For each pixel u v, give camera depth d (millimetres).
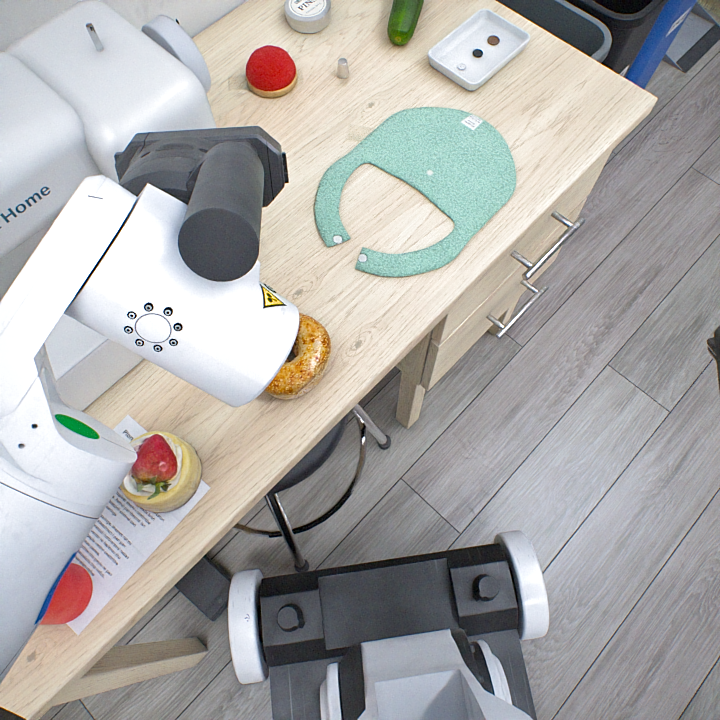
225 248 259
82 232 254
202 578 1257
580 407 1439
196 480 613
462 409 1440
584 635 1246
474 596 1069
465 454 1397
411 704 572
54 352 591
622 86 833
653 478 1371
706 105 1803
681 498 1353
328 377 669
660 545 1314
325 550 1317
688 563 1299
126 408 658
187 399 661
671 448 1398
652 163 1721
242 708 1201
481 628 1083
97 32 501
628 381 1463
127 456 301
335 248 735
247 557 1313
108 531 607
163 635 1254
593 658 1230
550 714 1192
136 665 856
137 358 662
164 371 674
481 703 496
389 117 809
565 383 1463
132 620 582
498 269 873
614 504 1349
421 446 1405
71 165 473
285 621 1033
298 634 1059
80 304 267
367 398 1453
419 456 1396
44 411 261
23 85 460
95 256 258
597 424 1422
